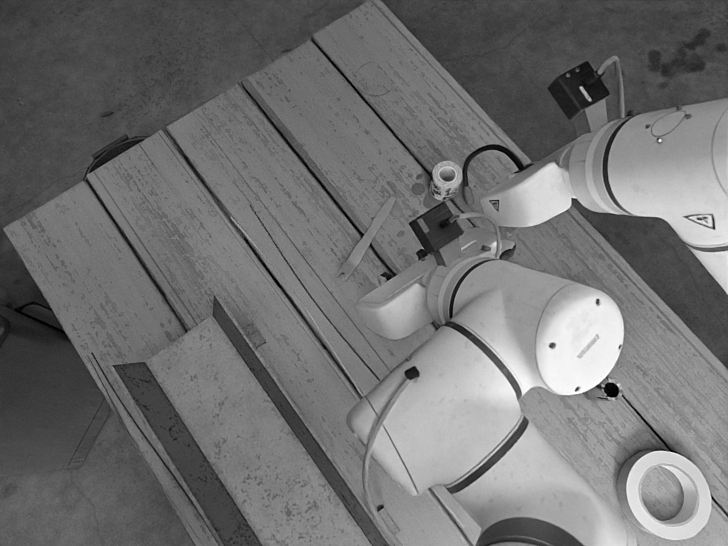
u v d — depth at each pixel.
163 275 0.917
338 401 0.857
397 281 0.713
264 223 0.940
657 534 0.771
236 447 0.728
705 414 0.845
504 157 0.969
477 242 0.715
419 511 0.812
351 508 0.687
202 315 0.897
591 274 0.909
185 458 0.688
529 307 0.495
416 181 0.959
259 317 0.895
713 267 0.531
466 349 0.507
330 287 0.908
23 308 1.645
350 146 0.979
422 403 0.492
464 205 0.945
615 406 0.850
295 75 1.021
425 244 0.618
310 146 0.980
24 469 1.281
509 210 0.624
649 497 0.814
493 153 0.972
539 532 0.413
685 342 0.876
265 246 0.929
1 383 1.082
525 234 0.929
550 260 0.916
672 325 0.884
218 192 0.957
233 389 0.749
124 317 0.898
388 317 0.661
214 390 0.749
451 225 0.614
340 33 1.045
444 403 0.491
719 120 0.435
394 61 1.027
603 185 0.544
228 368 0.757
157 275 0.917
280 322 0.892
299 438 0.724
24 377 1.144
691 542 0.796
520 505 0.453
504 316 0.513
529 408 0.851
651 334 0.880
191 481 0.667
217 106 1.005
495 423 0.489
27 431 1.232
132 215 0.947
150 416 0.689
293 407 0.679
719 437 0.836
